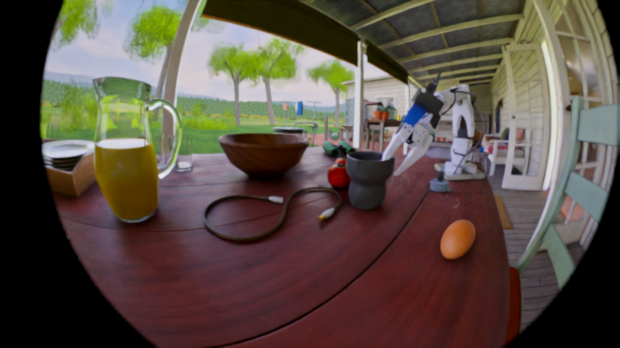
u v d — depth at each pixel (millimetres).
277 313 60
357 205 265
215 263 97
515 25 1285
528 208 635
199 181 288
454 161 363
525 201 764
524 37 1190
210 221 168
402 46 3031
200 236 129
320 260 137
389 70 3124
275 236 173
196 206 192
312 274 115
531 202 681
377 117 2412
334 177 354
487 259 77
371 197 254
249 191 299
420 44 2863
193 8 835
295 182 384
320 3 1881
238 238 147
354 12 2068
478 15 1548
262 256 131
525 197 827
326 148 741
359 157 329
